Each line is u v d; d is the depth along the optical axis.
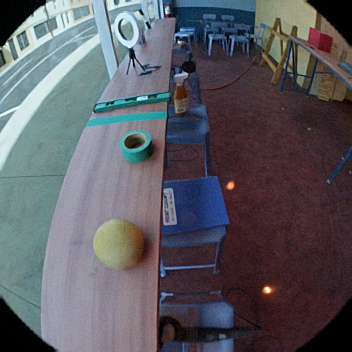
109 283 0.396
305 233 1.409
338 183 1.653
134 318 0.343
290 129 2.175
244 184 1.766
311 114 2.369
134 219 0.496
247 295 1.186
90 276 0.405
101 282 0.396
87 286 0.388
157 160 0.605
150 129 0.692
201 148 2.057
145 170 0.586
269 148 2.004
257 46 4.254
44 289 0.368
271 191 1.697
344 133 2.122
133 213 0.506
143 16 1.652
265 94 2.657
